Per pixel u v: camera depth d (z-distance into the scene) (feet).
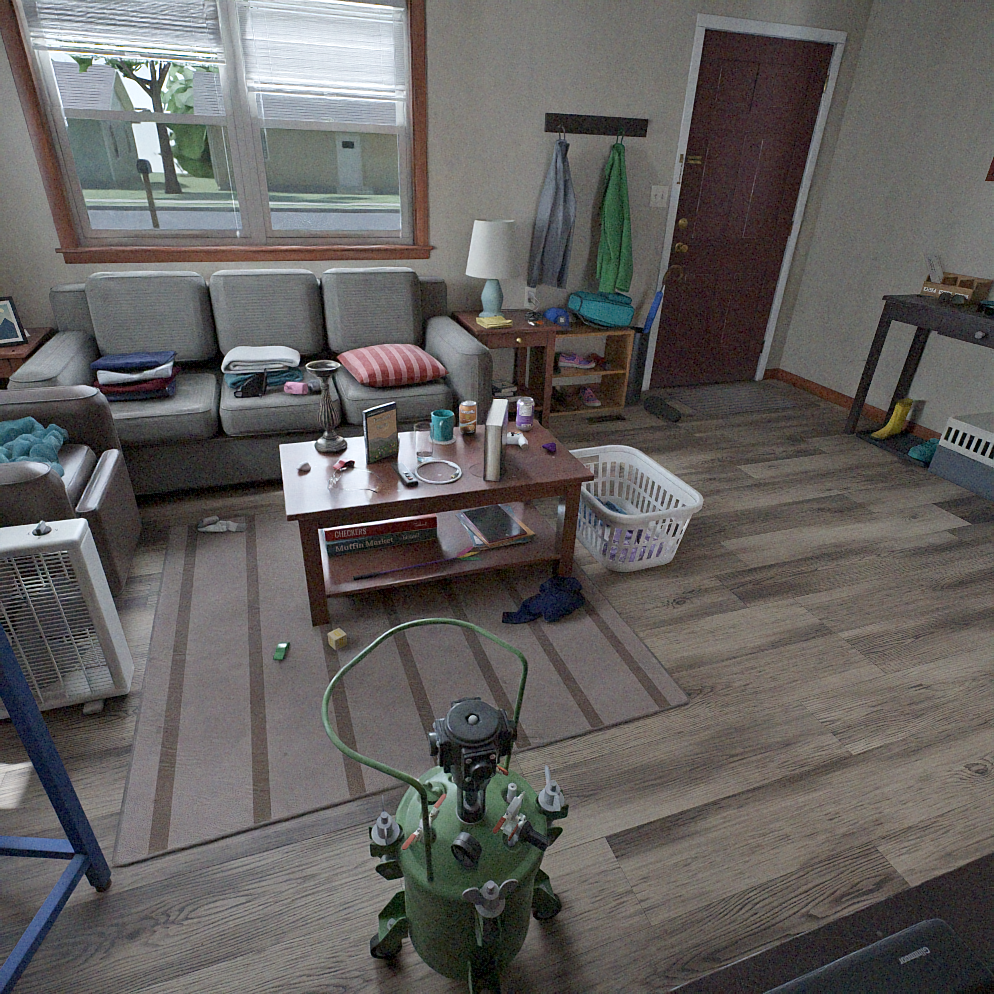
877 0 11.789
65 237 9.463
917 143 11.428
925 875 4.550
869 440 11.852
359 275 10.100
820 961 2.264
